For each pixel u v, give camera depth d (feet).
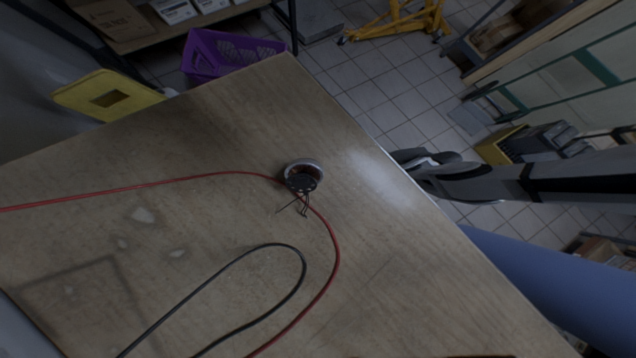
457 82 4.026
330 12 3.543
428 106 3.866
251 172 0.410
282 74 0.455
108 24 2.220
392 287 0.427
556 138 2.879
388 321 0.417
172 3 2.376
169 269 0.376
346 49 3.787
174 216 0.389
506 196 1.186
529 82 3.307
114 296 0.359
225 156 0.416
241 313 0.383
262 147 0.428
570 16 2.402
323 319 0.401
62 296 0.349
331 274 0.414
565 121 2.990
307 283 0.405
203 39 2.803
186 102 0.419
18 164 0.365
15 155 1.027
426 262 0.444
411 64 3.937
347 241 0.427
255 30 3.589
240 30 3.551
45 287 0.347
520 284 2.158
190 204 0.395
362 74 3.764
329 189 0.436
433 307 0.433
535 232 3.828
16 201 0.358
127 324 0.356
